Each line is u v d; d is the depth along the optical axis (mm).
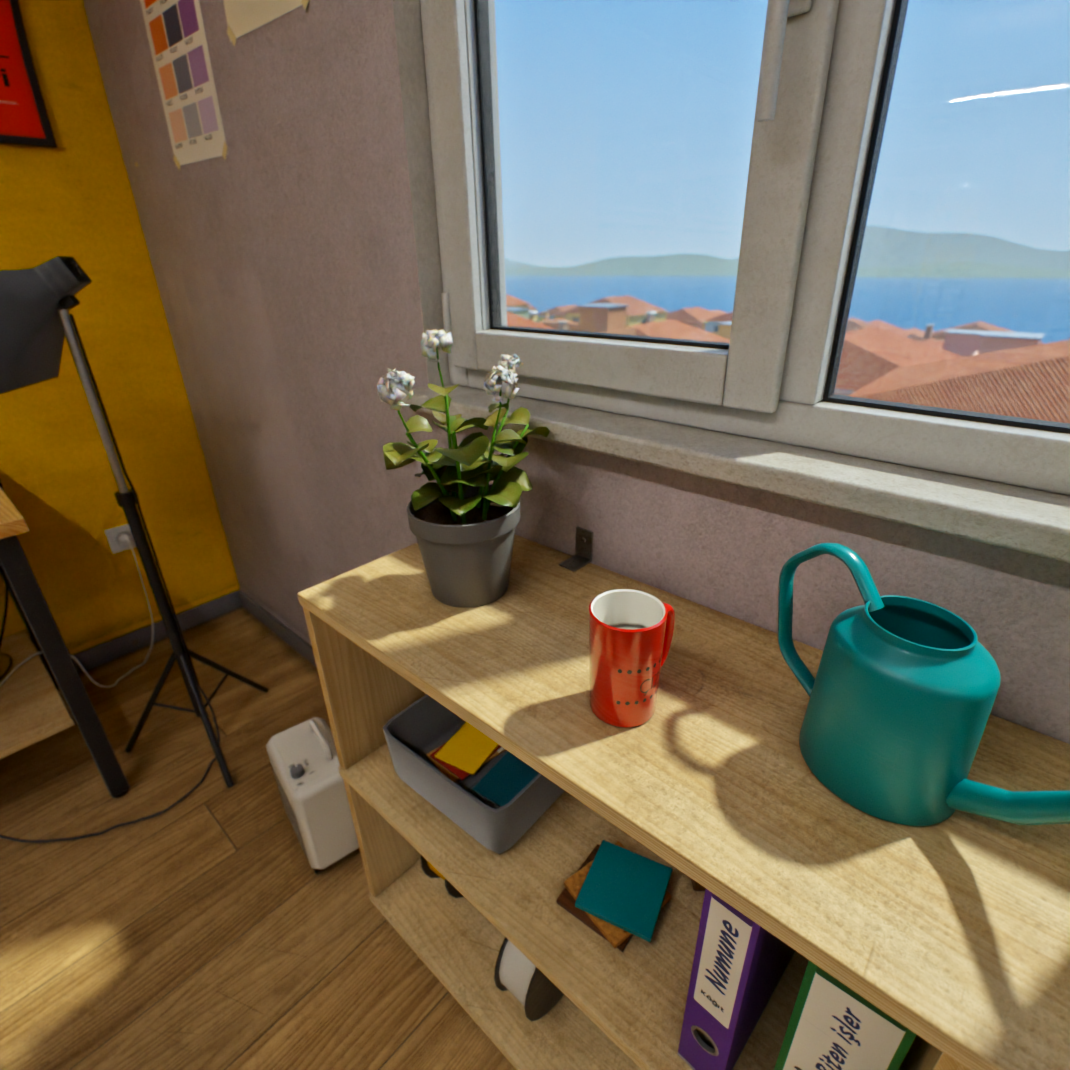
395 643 700
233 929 1118
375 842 1050
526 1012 841
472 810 790
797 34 521
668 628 599
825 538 635
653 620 571
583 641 698
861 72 517
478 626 731
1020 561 521
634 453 713
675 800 489
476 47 789
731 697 604
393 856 1099
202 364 1690
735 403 676
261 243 1235
